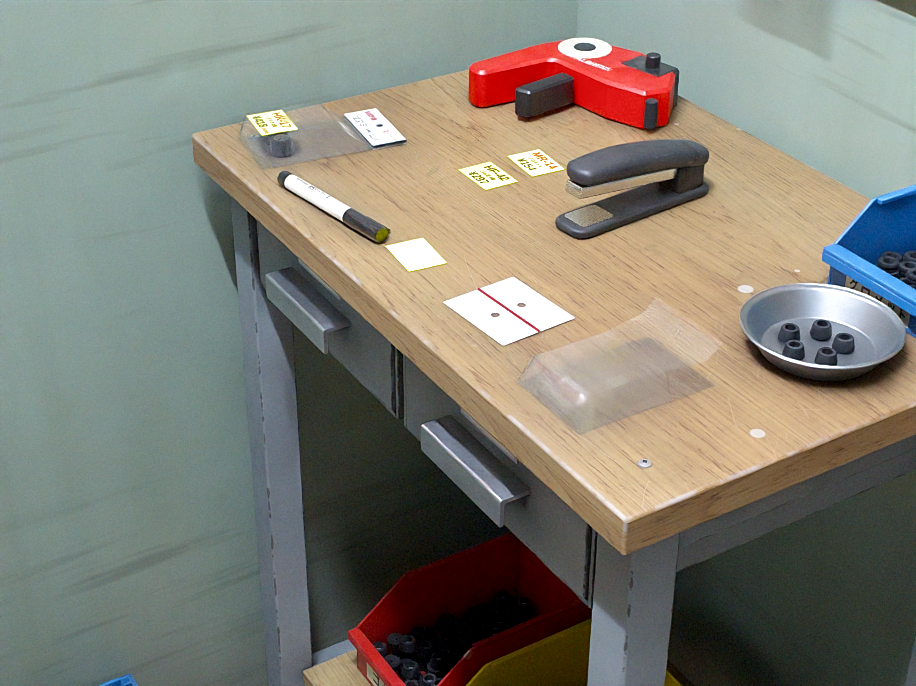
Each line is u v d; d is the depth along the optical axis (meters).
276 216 1.311
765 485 1.019
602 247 1.254
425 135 1.433
